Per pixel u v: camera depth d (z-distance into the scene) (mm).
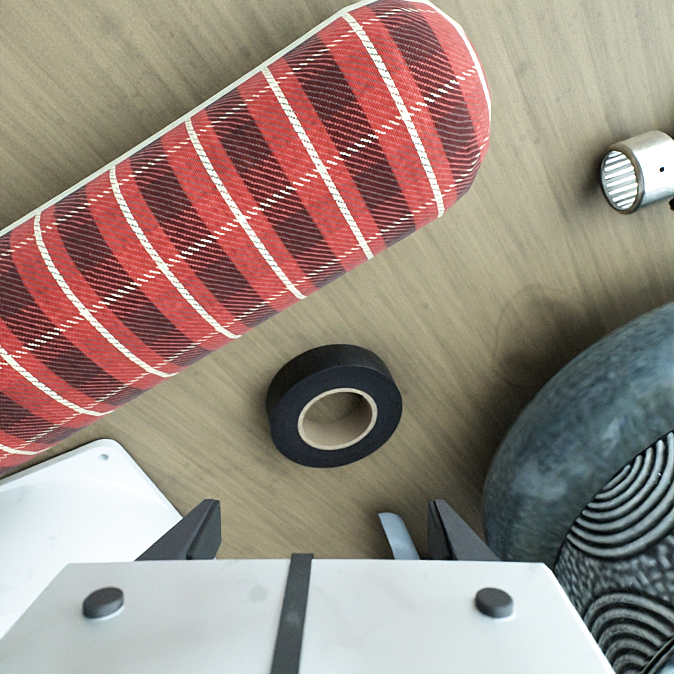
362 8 186
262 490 352
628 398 265
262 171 182
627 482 265
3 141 214
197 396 300
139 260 188
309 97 178
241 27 210
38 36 199
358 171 185
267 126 180
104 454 305
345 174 185
